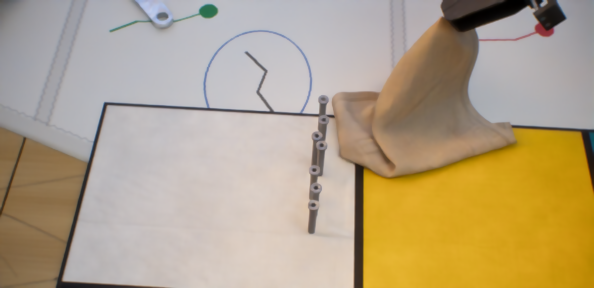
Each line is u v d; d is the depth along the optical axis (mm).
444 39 715
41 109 828
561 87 862
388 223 752
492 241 743
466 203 768
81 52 878
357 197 769
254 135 813
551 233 749
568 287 716
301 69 870
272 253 730
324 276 717
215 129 816
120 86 850
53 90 844
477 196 773
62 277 711
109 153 795
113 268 718
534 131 823
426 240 742
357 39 900
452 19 679
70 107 831
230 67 870
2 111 826
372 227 749
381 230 748
